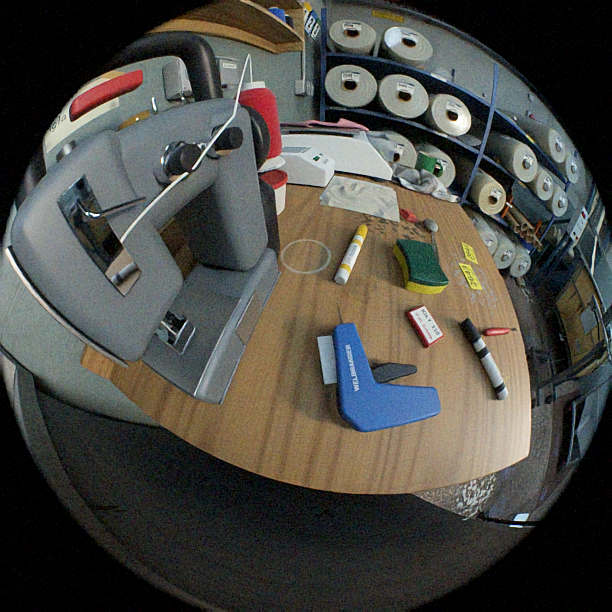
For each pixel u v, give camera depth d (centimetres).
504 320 22.6
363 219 35.0
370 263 28.3
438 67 47.6
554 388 54.8
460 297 25.1
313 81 67.7
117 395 19.6
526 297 124.1
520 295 125.3
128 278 6.3
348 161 44.5
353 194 40.5
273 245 24.3
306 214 35.5
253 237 17.6
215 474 20.9
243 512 12.9
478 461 12.0
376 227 33.6
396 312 23.6
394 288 25.7
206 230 15.5
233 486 19.1
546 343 91.4
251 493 18.8
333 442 15.9
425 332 21.1
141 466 11.5
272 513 14.5
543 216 103.6
